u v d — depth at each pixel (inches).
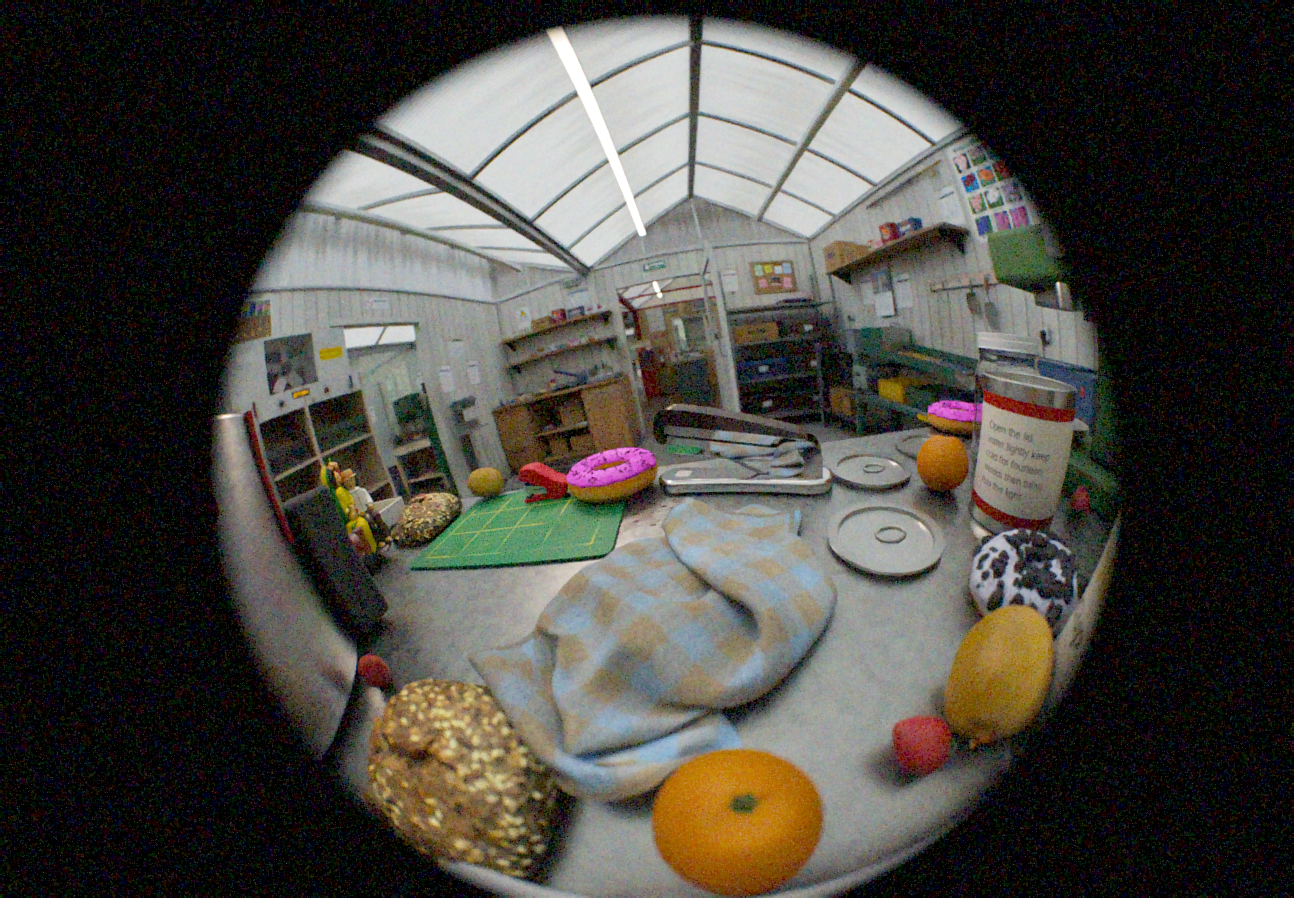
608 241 125.88
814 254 125.63
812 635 4.79
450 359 110.12
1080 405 15.92
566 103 34.42
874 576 6.26
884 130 35.08
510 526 12.34
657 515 11.42
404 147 20.56
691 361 211.58
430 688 3.62
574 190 73.38
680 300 295.25
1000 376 5.95
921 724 2.29
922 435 12.82
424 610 7.62
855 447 13.76
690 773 2.24
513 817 1.99
